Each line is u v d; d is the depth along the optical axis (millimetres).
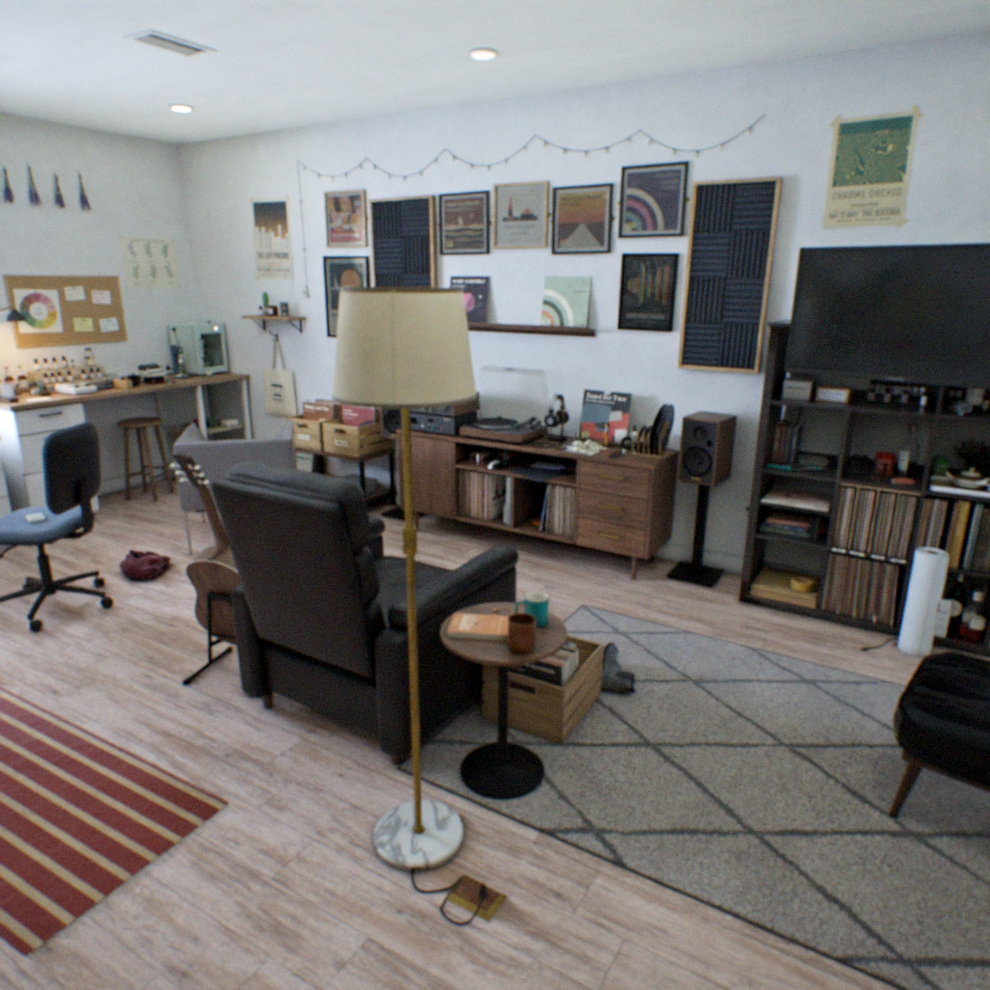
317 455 5905
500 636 2318
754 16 2979
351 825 2307
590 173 4190
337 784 2494
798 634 3576
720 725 2829
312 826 2302
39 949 1875
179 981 1792
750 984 1794
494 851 2206
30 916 1966
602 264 4286
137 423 5478
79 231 5346
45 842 2223
